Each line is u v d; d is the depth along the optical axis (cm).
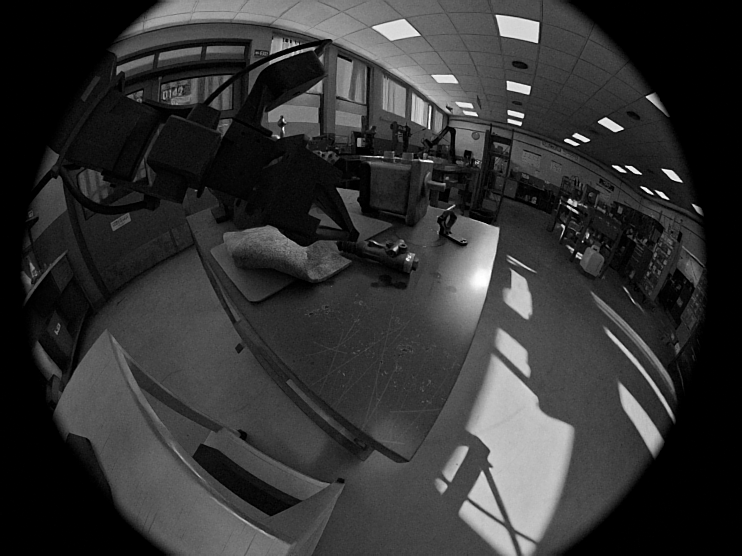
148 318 93.7
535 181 547.9
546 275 162.9
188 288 129.2
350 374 12.5
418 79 322.7
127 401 7.6
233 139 8.3
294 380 13.9
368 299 18.9
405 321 16.6
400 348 14.3
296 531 5.7
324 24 113.5
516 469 37.6
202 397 63.0
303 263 19.2
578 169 381.8
